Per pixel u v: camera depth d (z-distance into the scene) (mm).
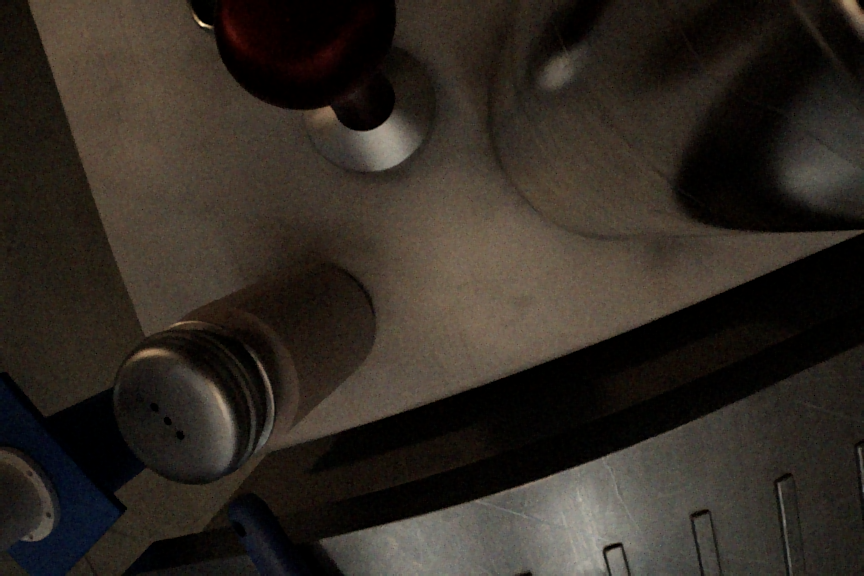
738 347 199
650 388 201
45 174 1082
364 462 246
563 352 188
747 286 270
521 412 235
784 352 174
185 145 183
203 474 85
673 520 168
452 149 177
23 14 1008
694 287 179
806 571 169
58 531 399
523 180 153
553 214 159
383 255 185
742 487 164
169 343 83
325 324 135
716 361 196
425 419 278
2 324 1171
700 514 165
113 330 1143
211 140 182
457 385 192
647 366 225
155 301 195
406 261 185
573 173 106
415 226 183
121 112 182
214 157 183
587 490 167
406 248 184
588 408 209
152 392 83
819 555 167
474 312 187
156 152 184
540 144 113
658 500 167
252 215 186
